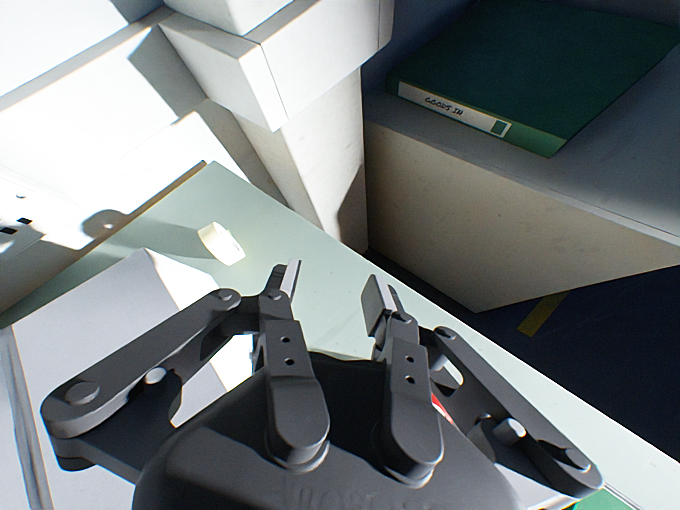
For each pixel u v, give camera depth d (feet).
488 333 3.108
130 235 1.173
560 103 1.282
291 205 2.042
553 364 2.898
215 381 0.549
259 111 0.859
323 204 1.731
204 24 0.789
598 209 1.176
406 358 0.288
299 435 0.180
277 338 0.268
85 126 0.871
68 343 0.637
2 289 1.107
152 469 0.171
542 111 1.279
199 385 0.551
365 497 0.180
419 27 1.813
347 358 0.837
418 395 0.242
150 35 0.839
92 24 0.803
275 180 1.741
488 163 1.357
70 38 0.792
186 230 1.139
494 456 0.247
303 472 0.184
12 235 0.840
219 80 0.863
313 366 0.268
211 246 0.887
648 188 1.183
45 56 0.782
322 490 0.177
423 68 1.529
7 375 0.627
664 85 1.388
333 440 0.207
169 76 0.936
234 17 0.702
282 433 0.179
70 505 0.503
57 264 1.181
